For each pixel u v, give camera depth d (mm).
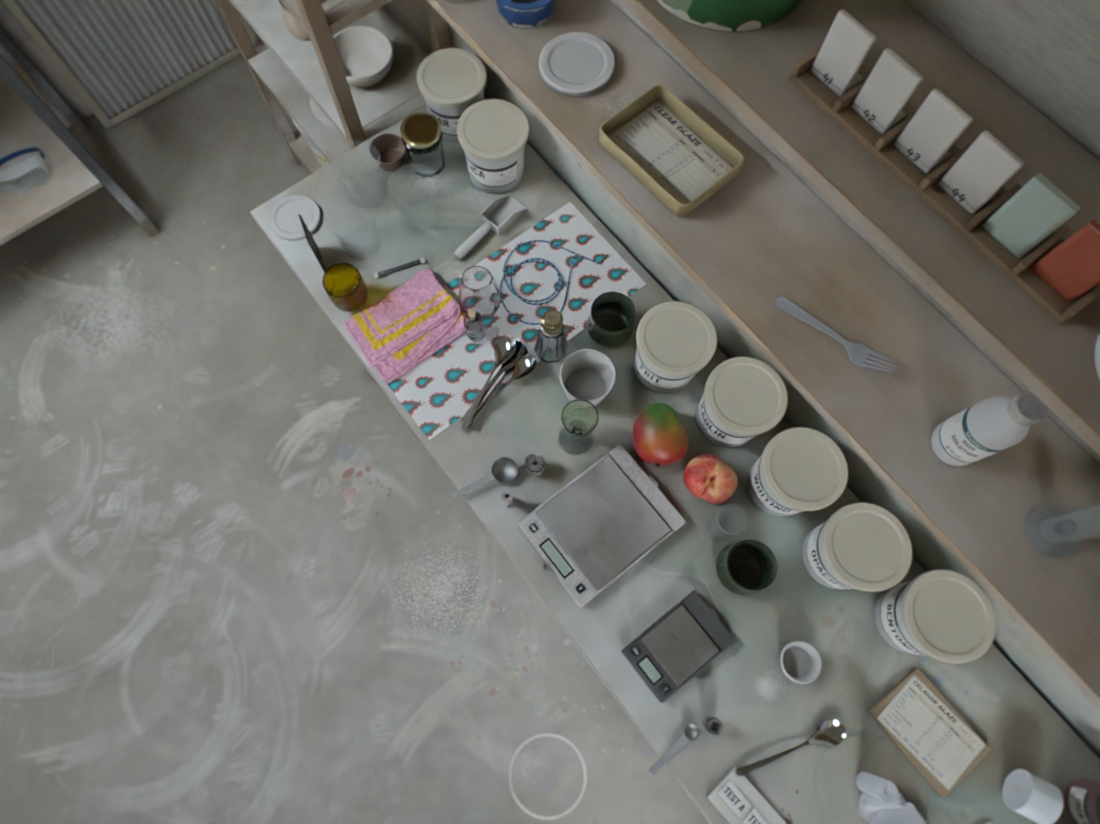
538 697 2047
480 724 2025
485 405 1354
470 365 1401
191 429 2304
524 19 1011
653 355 1259
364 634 2103
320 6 1296
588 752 2002
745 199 937
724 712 1202
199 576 2157
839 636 1240
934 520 803
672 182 938
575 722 2026
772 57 658
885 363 849
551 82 985
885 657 1229
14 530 2202
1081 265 541
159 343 2400
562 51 1004
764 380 1245
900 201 609
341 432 2300
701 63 658
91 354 2388
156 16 2504
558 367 1401
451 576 2156
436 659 2081
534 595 2137
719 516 1307
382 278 1464
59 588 2146
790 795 1162
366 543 2187
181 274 2483
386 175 1543
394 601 2133
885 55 570
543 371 1398
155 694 2052
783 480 1188
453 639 2097
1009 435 725
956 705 1204
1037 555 790
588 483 1297
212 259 2501
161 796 1968
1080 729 1190
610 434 1357
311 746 2008
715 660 1228
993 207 583
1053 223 539
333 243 1490
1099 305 577
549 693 2051
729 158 947
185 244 2521
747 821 1144
